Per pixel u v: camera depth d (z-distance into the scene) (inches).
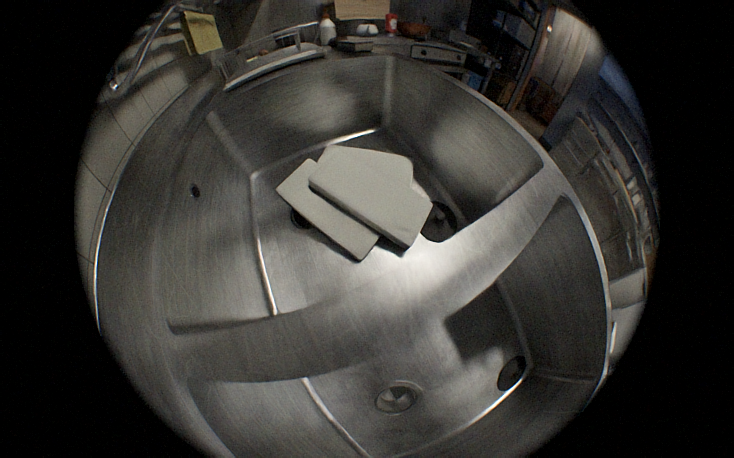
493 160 9.35
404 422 6.30
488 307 11.02
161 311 2.35
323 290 12.39
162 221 4.22
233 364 2.27
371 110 18.62
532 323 7.88
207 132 9.45
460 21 32.24
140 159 2.92
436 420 5.98
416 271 3.61
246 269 10.80
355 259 13.57
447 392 7.60
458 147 12.08
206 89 10.06
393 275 3.58
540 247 7.26
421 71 11.05
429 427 5.58
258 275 12.19
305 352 2.74
